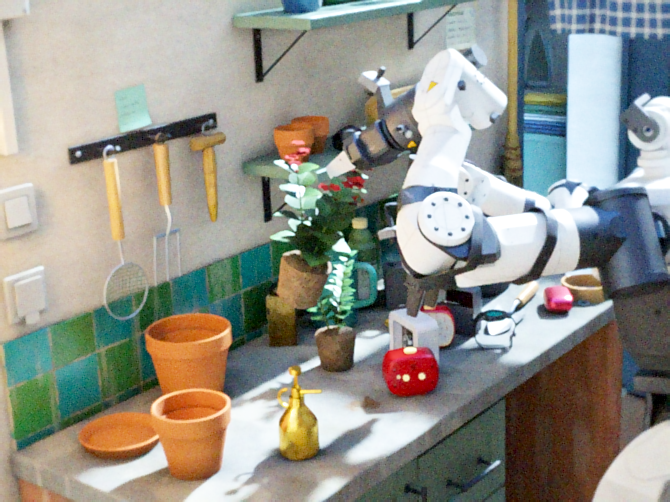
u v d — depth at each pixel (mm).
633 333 1814
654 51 3841
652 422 1912
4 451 2009
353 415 2105
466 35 3010
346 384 2241
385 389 2211
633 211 1619
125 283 2141
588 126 4154
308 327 2551
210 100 2289
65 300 2068
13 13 1851
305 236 1822
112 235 2090
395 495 2041
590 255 1602
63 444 2040
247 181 2412
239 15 2291
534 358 2343
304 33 2287
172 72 2196
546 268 1594
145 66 2139
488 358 2337
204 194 2314
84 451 2010
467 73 1682
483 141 3161
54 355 2055
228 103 2331
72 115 2020
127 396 2213
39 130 1968
